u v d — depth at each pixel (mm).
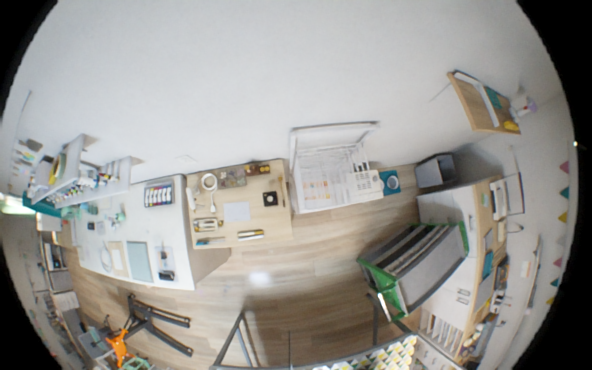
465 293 798
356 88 458
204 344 1404
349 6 198
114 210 910
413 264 900
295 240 1656
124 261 839
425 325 1306
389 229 1662
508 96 315
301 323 1489
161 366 1234
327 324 1480
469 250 869
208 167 969
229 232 935
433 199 1369
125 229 888
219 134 624
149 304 1477
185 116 463
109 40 132
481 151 1107
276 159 1037
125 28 133
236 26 227
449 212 1149
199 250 1043
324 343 1428
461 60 261
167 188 923
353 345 1407
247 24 228
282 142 803
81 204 825
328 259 1620
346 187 963
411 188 1738
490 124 295
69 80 130
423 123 722
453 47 228
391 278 912
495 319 439
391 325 1438
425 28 207
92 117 283
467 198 930
